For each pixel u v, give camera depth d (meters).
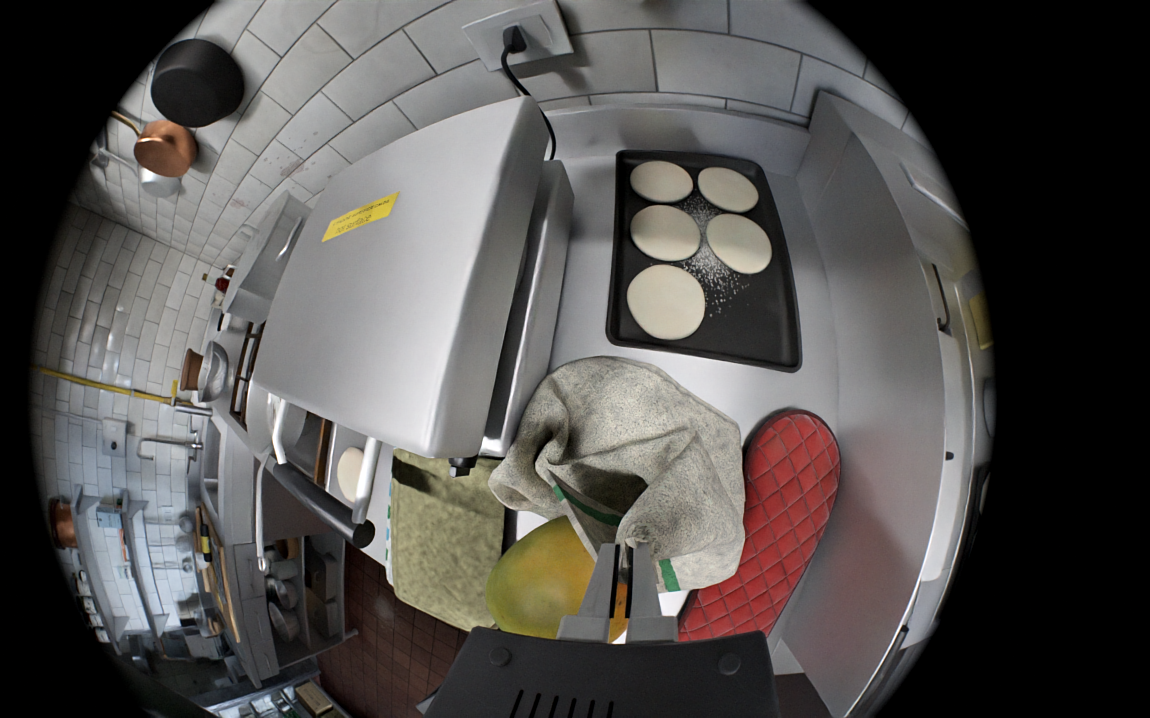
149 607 0.454
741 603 0.181
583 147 0.348
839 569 0.124
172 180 0.304
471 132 0.198
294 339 0.239
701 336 0.271
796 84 0.105
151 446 0.738
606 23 0.149
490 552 0.297
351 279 0.212
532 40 0.186
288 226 0.377
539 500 0.252
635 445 0.212
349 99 0.285
